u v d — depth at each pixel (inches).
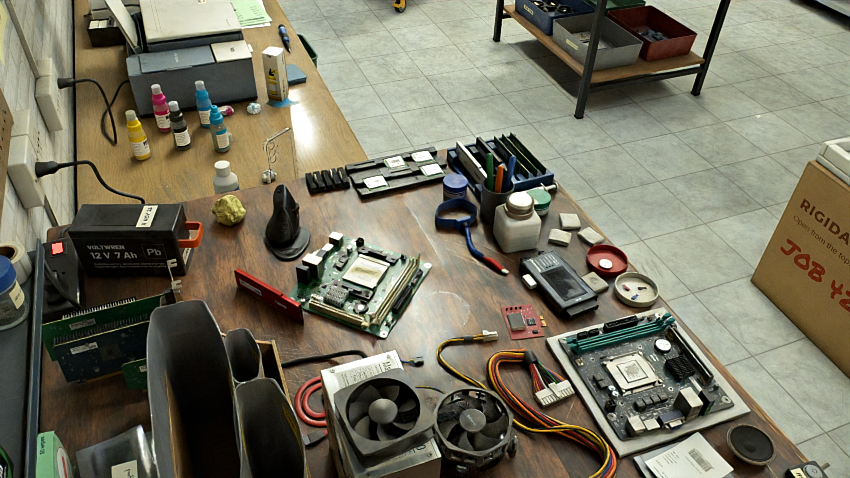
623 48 124.14
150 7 72.55
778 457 32.67
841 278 80.75
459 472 30.18
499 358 36.09
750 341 86.83
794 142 123.33
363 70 139.98
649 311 39.28
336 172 48.69
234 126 66.96
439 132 122.67
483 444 30.51
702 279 95.31
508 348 37.35
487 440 30.54
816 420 78.00
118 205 40.06
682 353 36.37
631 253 99.08
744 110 131.68
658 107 131.67
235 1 90.12
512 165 43.53
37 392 24.47
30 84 52.32
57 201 51.89
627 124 126.54
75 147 65.91
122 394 34.39
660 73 129.37
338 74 138.38
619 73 125.11
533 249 43.64
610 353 36.62
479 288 40.83
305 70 76.24
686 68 144.61
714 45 128.64
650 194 110.15
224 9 72.98
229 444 32.23
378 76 138.19
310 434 32.66
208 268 41.51
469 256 42.97
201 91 64.00
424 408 26.13
